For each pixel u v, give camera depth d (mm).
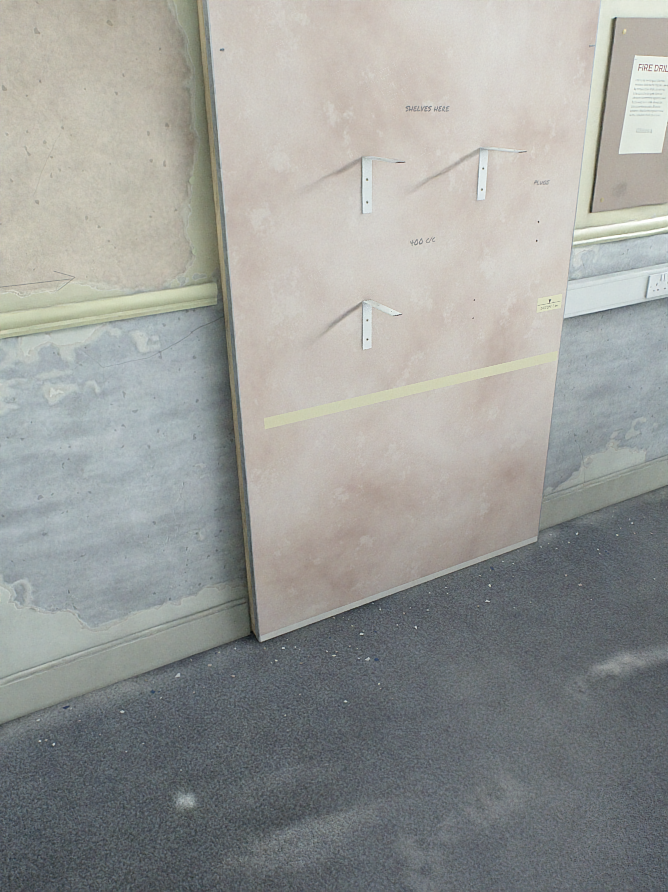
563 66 2258
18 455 2001
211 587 2472
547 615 2667
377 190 2122
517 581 2844
